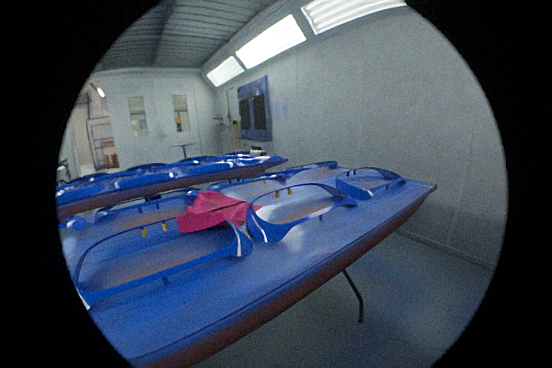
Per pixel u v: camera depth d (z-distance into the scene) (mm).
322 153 2557
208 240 559
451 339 850
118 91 3720
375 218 646
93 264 443
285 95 2867
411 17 1340
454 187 1467
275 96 3058
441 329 934
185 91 4565
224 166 1549
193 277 416
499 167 1153
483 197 1297
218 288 386
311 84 2430
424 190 886
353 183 1034
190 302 351
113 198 1132
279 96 2981
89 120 6318
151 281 366
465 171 1372
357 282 1366
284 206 775
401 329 989
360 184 1012
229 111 4526
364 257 1626
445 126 1422
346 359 874
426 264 1472
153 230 622
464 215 1440
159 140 4501
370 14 1575
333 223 627
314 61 2299
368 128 1977
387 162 1900
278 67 2840
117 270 429
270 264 452
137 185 1202
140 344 262
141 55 3030
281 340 994
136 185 1198
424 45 1357
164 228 553
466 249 1462
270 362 883
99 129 6637
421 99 1514
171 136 4642
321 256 472
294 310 1177
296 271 427
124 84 3753
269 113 3288
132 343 261
